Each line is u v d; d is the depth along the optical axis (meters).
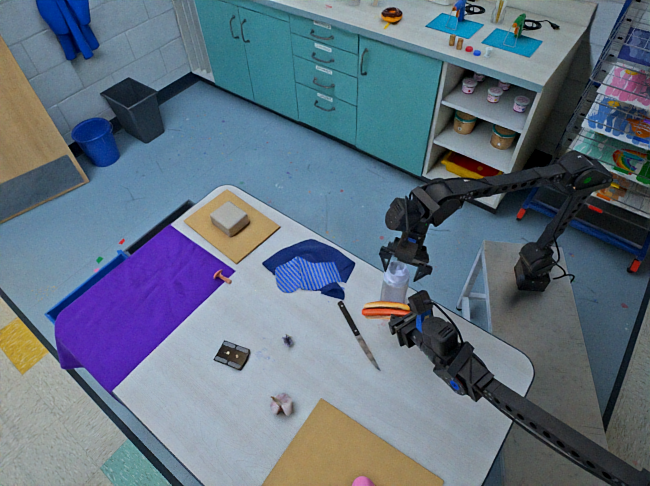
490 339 1.169
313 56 2.344
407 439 1.017
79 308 1.279
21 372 1.885
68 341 1.208
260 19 2.410
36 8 2.241
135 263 1.379
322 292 1.282
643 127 1.825
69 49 2.422
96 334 1.223
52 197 2.560
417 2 2.161
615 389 1.737
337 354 1.160
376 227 2.342
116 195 2.579
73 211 2.508
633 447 1.597
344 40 2.142
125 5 2.622
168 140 2.895
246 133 2.908
